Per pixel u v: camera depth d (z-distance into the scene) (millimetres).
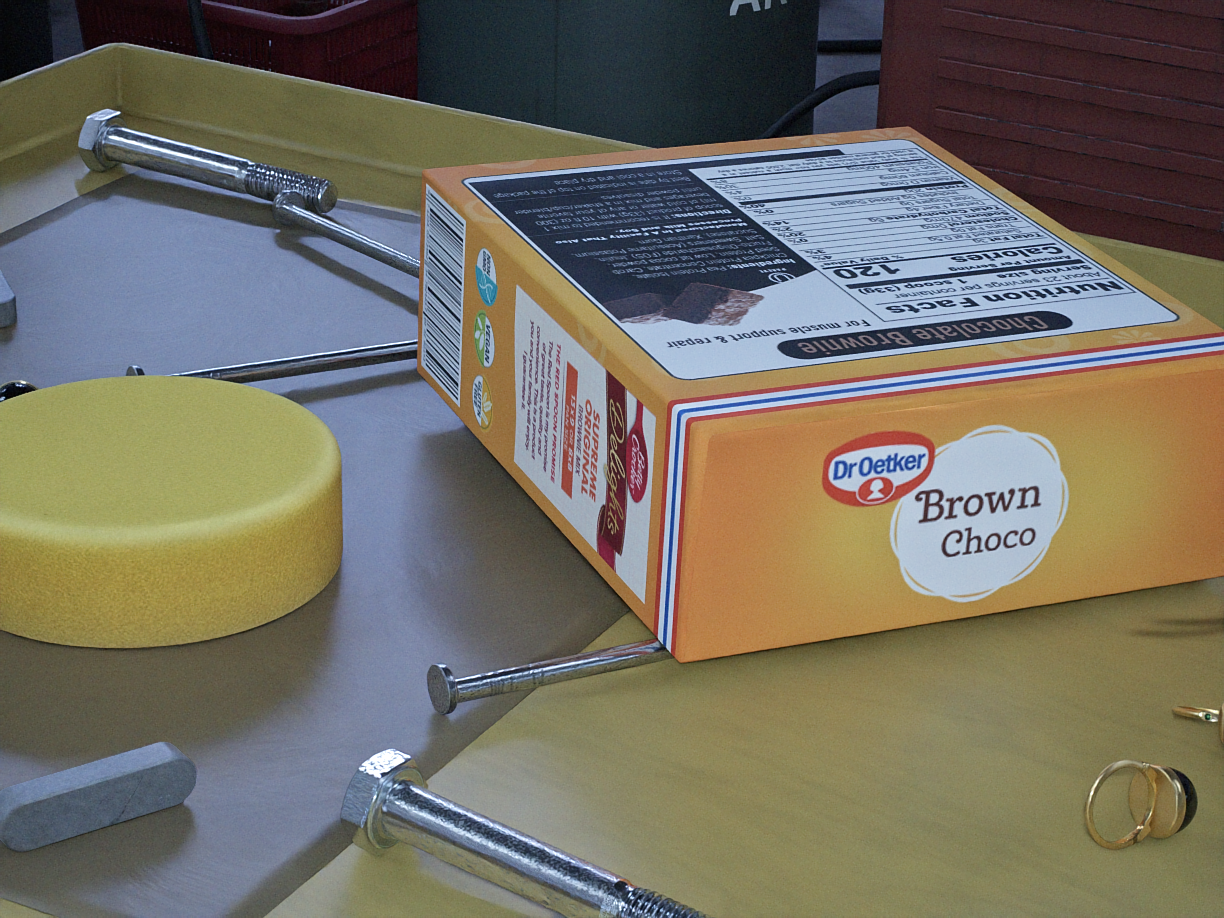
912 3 1149
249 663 695
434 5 1293
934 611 708
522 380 756
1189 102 1102
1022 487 703
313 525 717
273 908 599
